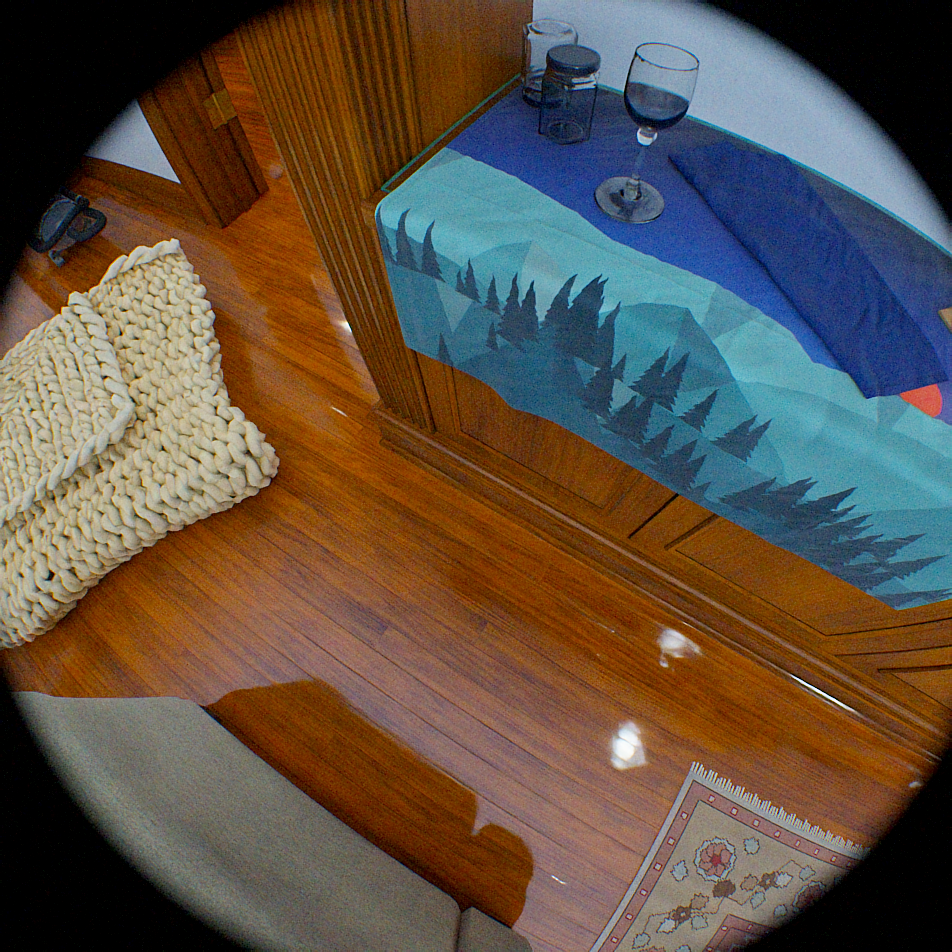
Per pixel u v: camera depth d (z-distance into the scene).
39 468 0.969
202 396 1.071
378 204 0.471
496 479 0.996
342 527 1.131
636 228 0.458
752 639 0.894
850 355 0.392
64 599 0.962
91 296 1.212
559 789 0.925
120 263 1.209
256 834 0.607
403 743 0.958
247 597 1.068
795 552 0.567
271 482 1.174
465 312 0.540
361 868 0.689
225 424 1.050
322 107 0.399
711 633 1.021
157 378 1.094
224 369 1.301
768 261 0.430
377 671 1.011
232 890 0.437
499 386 0.634
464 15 0.431
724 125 0.533
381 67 0.394
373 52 0.378
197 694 0.987
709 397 0.430
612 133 0.521
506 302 0.482
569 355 0.498
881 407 0.383
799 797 0.903
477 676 1.008
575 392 0.550
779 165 0.506
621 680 1.004
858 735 0.944
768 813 0.891
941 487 0.356
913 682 0.735
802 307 0.412
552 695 0.994
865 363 0.394
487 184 0.482
